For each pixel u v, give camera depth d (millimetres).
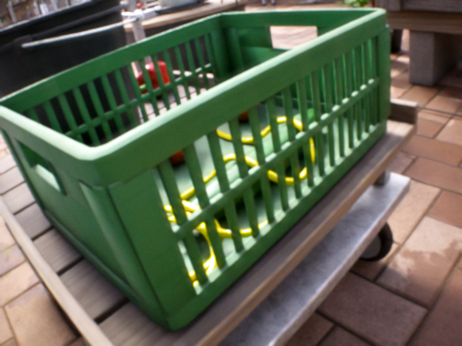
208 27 585
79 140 480
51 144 232
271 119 299
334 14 456
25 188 564
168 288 257
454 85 1250
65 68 498
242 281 322
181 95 798
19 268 824
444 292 558
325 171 390
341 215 391
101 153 198
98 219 239
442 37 1221
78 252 398
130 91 617
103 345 251
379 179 548
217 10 1298
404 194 544
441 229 679
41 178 345
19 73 481
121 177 207
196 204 360
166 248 246
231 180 375
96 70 469
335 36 333
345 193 399
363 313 565
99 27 512
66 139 226
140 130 212
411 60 1272
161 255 245
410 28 1198
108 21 527
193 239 268
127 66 503
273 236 340
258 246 326
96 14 495
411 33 1218
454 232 663
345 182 416
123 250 233
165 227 241
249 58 606
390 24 1248
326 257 450
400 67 1500
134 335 290
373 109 445
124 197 212
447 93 1200
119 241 228
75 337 627
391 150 456
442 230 676
